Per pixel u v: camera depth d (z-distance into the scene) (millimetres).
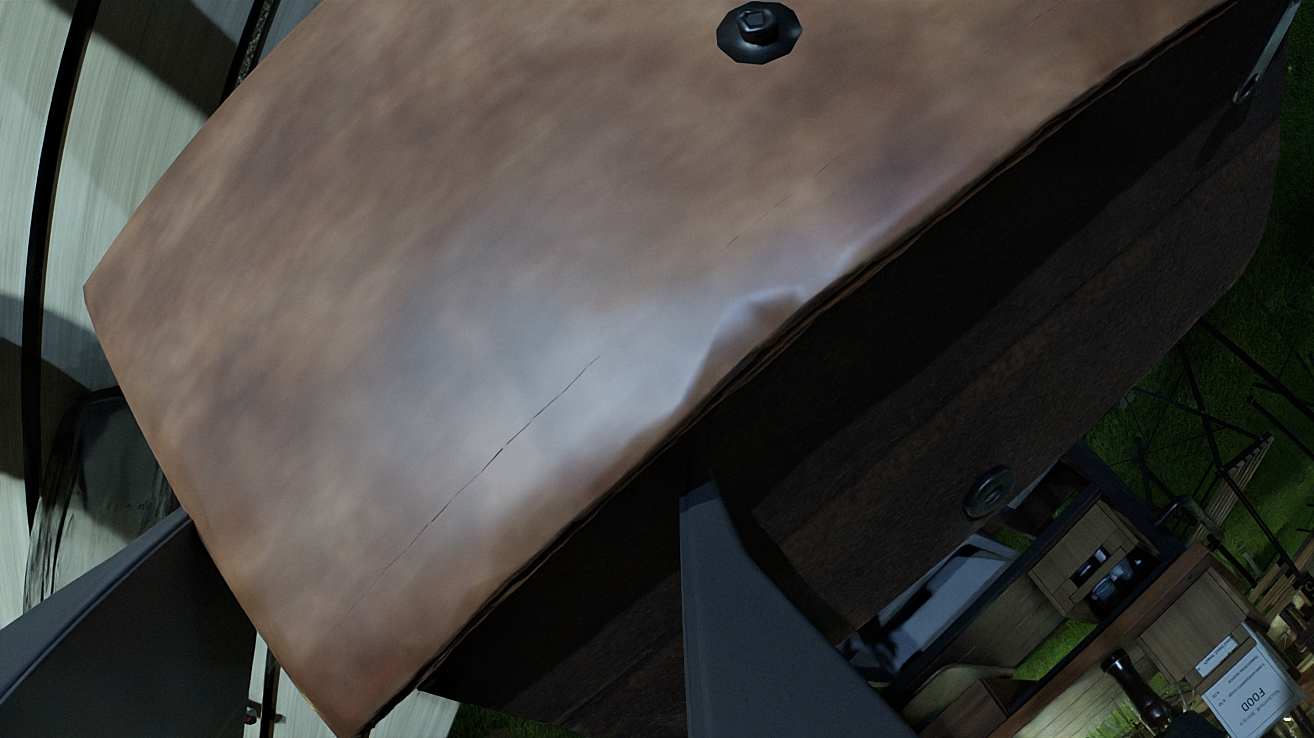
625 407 76
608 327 76
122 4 181
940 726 1621
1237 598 1322
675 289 75
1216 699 1324
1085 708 1656
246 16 220
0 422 261
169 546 79
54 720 57
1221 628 1334
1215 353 2426
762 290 74
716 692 61
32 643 57
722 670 63
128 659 71
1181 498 1383
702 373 75
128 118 218
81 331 266
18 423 269
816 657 65
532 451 77
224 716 90
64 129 202
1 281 221
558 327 76
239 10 217
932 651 1687
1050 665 3934
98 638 65
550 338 76
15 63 163
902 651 2199
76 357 272
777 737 57
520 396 77
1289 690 1221
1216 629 1340
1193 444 2868
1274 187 1895
